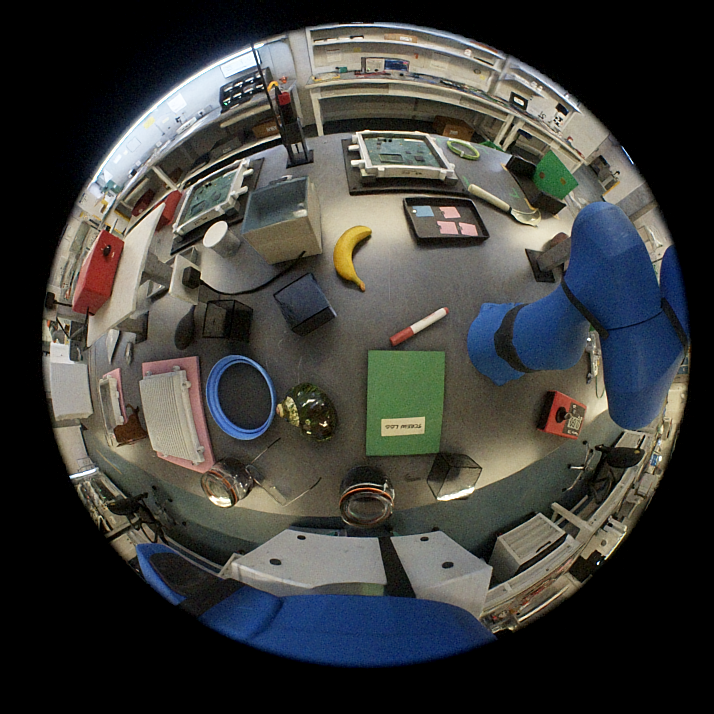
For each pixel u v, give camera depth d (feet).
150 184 3.617
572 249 0.418
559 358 0.614
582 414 1.156
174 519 3.463
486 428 1.296
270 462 1.267
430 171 1.318
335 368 1.332
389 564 0.195
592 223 0.261
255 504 1.223
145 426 1.252
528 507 3.707
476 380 1.328
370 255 1.401
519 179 1.508
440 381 1.288
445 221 1.424
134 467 3.606
